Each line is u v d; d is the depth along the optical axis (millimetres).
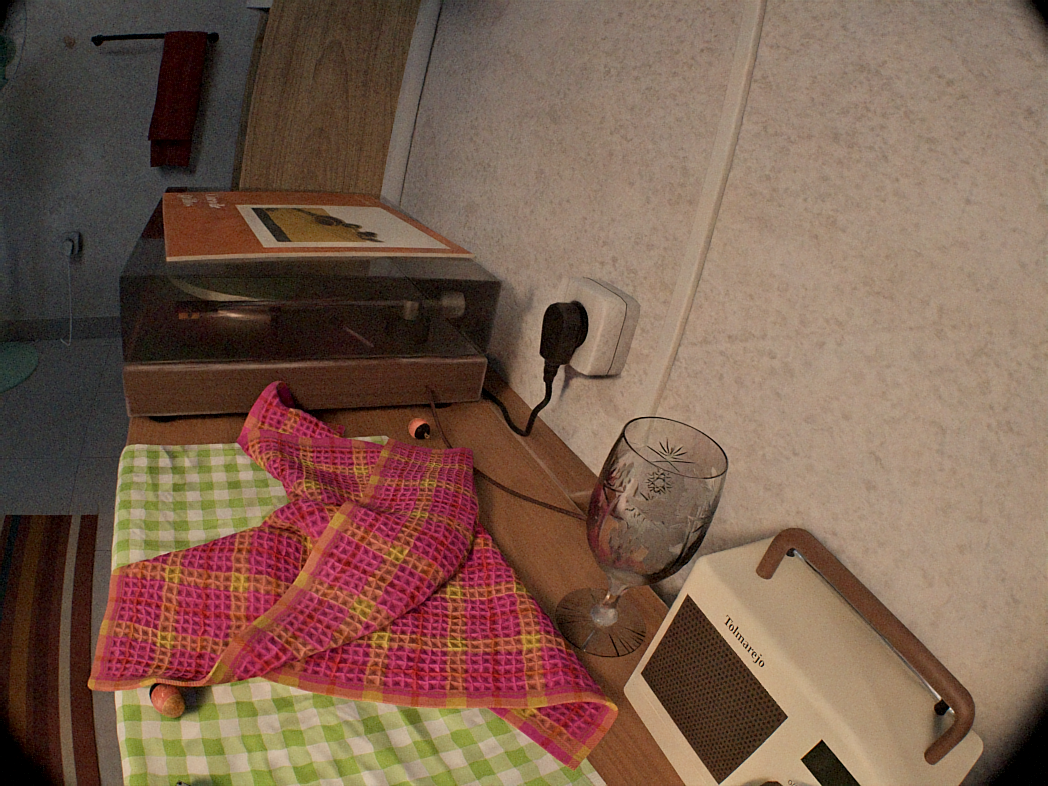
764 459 372
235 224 529
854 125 291
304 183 991
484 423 574
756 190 368
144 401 405
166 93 1316
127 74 1261
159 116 1339
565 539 436
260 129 899
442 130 831
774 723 200
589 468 540
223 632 269
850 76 286
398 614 313
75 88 1176
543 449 554
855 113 289
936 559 252
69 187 1313
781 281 356
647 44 447
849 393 313
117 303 1576
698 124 408
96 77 1203
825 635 220
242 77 1477
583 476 525
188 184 1549
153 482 364
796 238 343
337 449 454
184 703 212
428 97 884
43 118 1152
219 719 221
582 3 520
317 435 459
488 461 514
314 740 231
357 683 271
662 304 457
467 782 231
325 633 282
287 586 310
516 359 658
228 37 1386
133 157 1403
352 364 494
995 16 182
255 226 534
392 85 982
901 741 157
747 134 369
